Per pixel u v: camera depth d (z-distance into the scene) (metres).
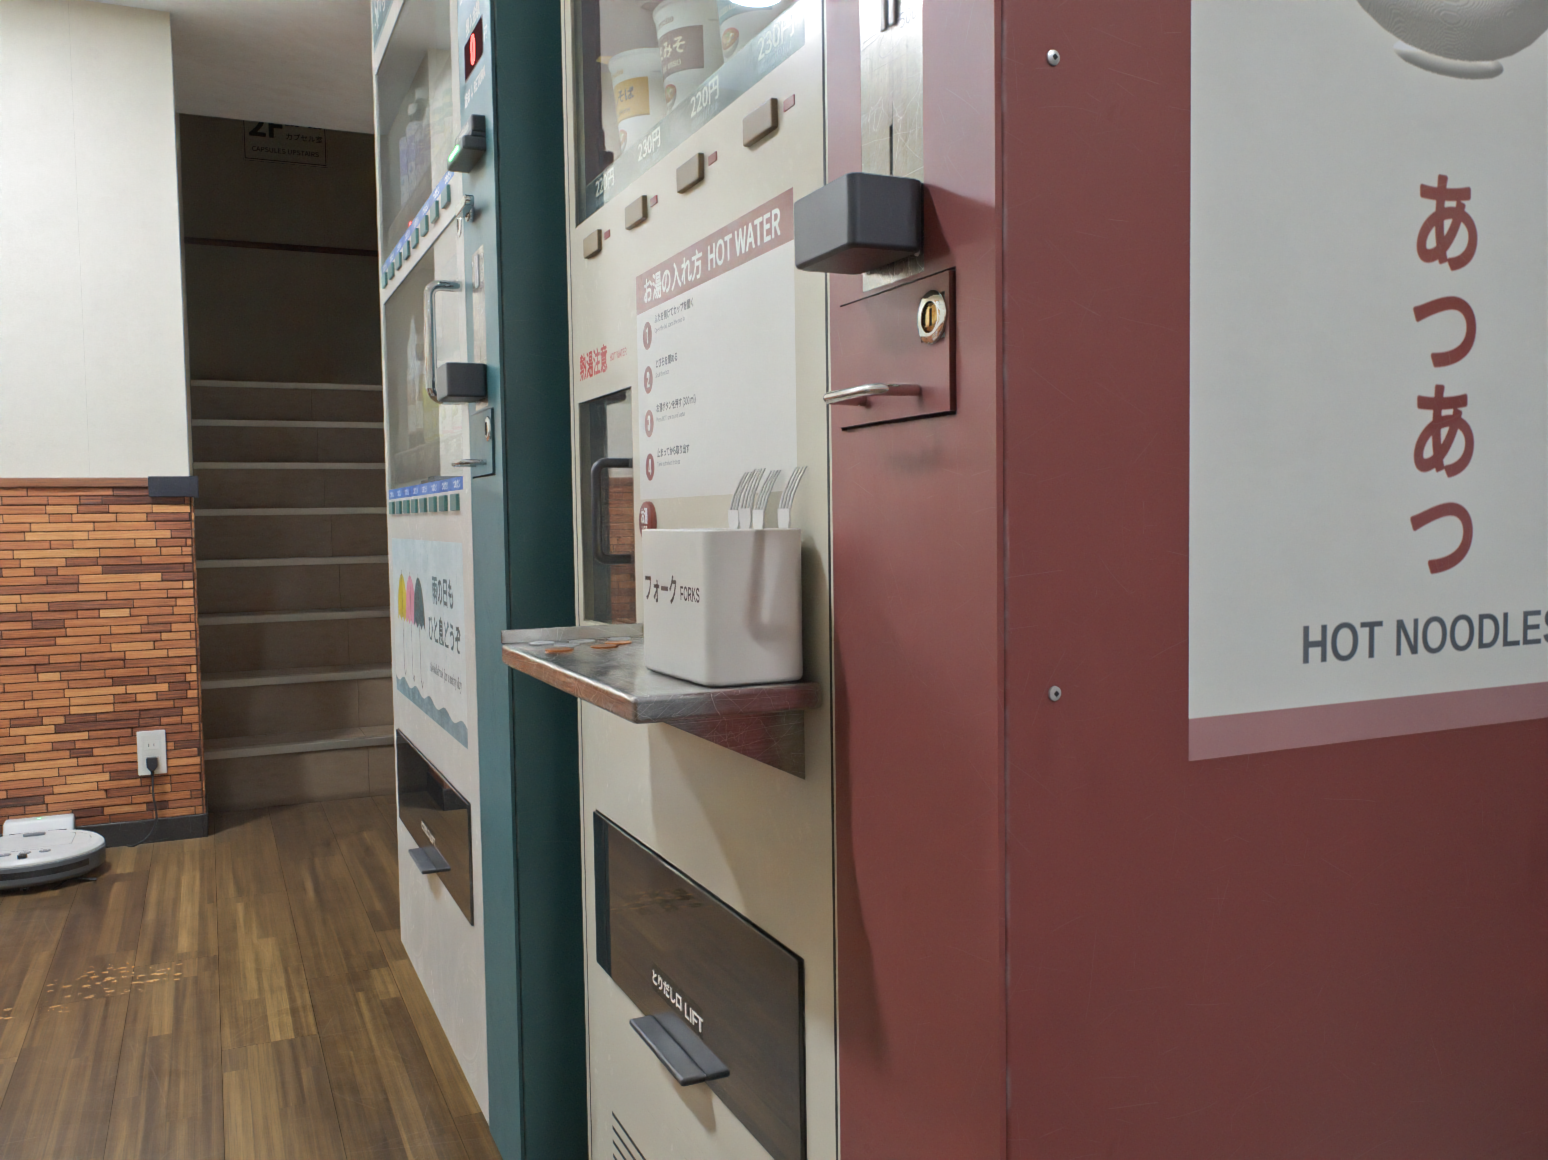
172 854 3.295
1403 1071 0.768
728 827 0.970
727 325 0.933
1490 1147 0.805
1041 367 0.633
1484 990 0.796
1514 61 0.767
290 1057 2.030
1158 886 0.680
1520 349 0.782
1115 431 0.654
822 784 0.817
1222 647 0.691
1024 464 0.631
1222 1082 0.706
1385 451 0.736
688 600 0.806
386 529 4.899
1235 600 0.693
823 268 0.718
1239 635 0.696
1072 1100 0.662
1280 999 0.722
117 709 3.371
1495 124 0.763
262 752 3.810
